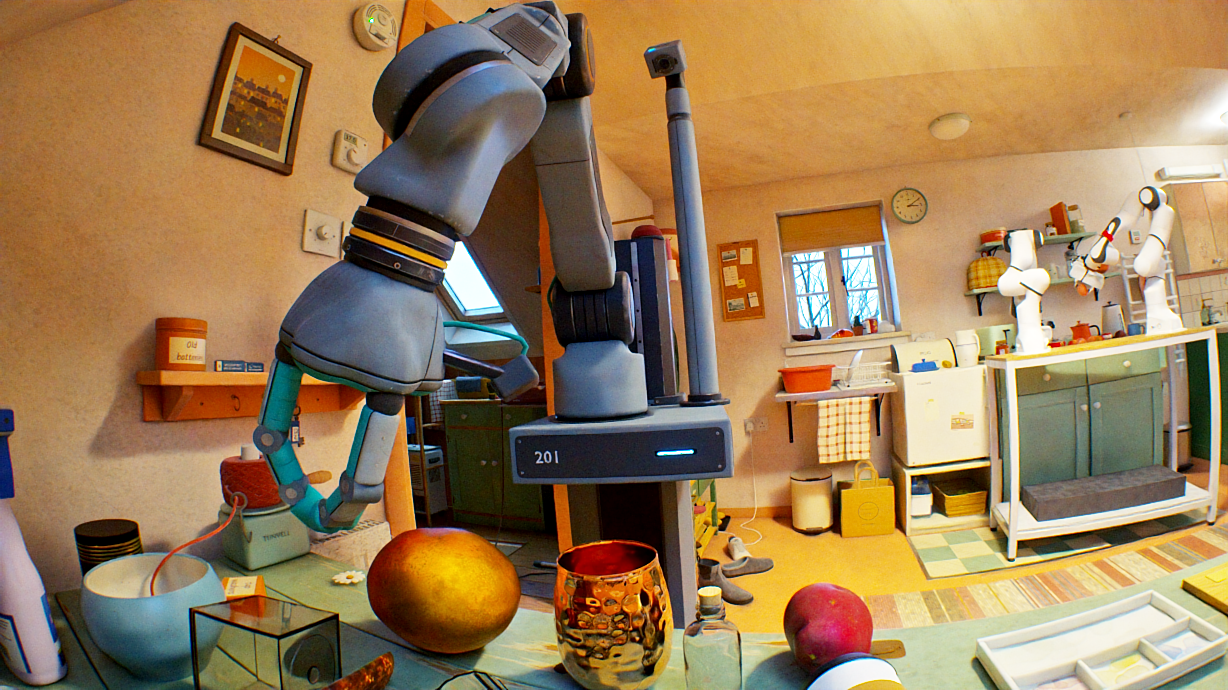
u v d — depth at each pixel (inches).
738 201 125.85
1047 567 57.71
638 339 36.78
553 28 15.56
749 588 75.50
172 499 20.40
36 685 4.48
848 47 71.37
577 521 35.48
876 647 12.40
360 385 8.23
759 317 120.25
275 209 30.95
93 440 16.31
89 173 17.01
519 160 96.31
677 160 35.33
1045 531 61.66
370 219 8.72
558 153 22.16
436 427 142.17
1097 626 9.19
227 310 26.60
